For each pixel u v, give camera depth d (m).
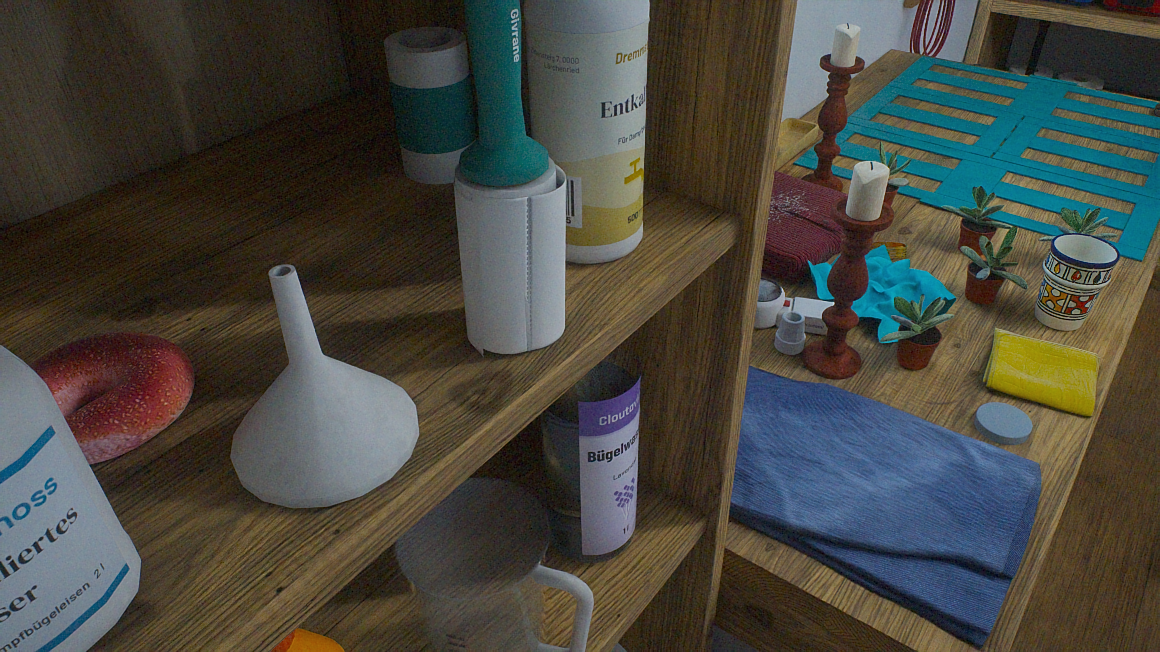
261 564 0.361
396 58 0.587
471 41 0.385
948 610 0.810
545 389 0.460
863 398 1.039
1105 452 2.197
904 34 2.163
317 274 0.542
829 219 1.323
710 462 0.749
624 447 0.671
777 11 0.506
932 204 1.451
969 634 0.795
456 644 0.588
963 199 1.467
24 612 0.298
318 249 0.566
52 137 0.599
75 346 0.440
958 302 1.230
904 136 1.674
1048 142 1.645
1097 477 2.128
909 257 1.328
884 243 1.348
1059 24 2.978
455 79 0.600
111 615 0.332
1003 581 0.830
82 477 0.312
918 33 2.104
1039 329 1.176
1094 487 2.102
